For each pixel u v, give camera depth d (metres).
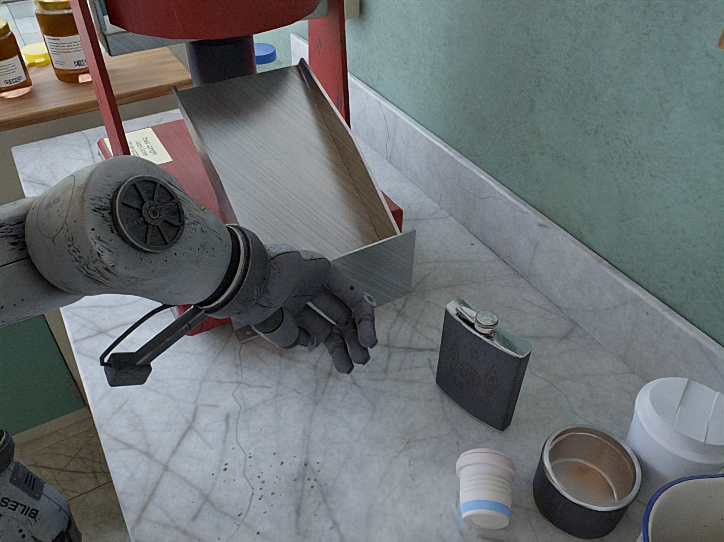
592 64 0.630
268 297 0.431
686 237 0.600
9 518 0.629
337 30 0.755
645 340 0.669
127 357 0.412
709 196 0.565
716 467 0.516
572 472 0.589
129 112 1.183
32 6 4.043
